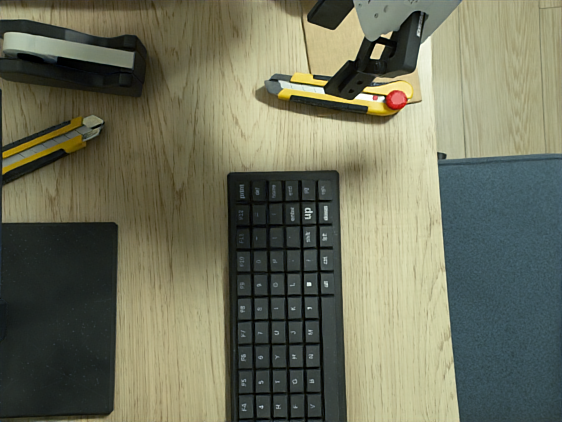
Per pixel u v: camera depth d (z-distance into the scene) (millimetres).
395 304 753
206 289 756
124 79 707
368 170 759
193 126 763
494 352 1011
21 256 747
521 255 1020
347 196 758
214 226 758
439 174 1028
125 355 753
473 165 1035
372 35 484
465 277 1025
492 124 1502
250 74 765
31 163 744
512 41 1509
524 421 1018
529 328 1011
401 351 751
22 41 688
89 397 740
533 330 1010
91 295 744
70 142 745
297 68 765
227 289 755
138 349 754
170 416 750
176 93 765
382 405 749
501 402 1008
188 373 752
